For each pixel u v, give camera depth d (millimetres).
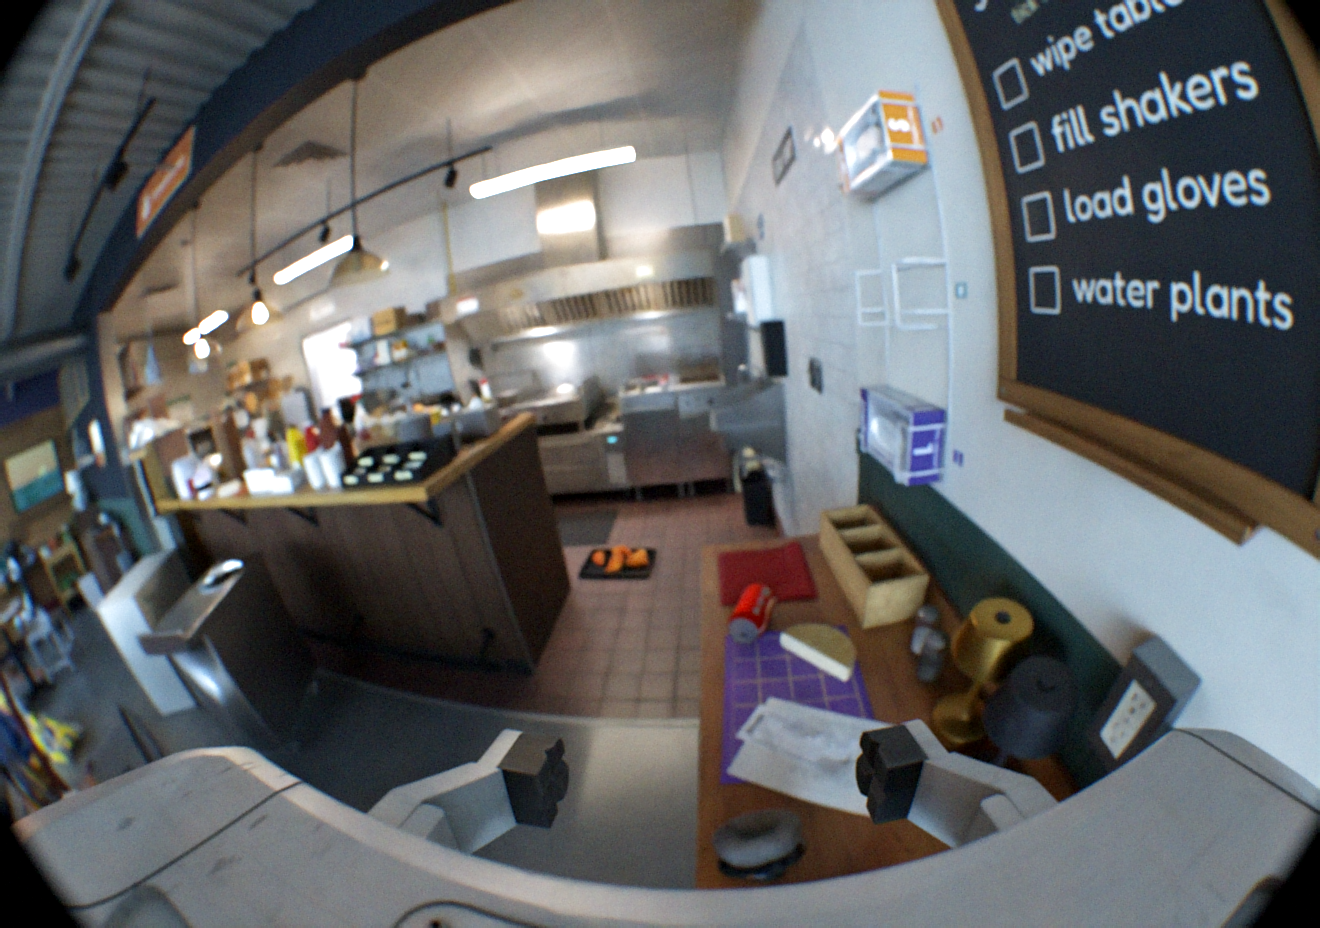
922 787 58
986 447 500
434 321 3705
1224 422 122
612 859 895
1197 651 126
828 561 878
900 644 605
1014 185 324
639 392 3289
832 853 307
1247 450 99
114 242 902
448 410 3732
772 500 2941
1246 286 82
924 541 712
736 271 3635
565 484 3542
